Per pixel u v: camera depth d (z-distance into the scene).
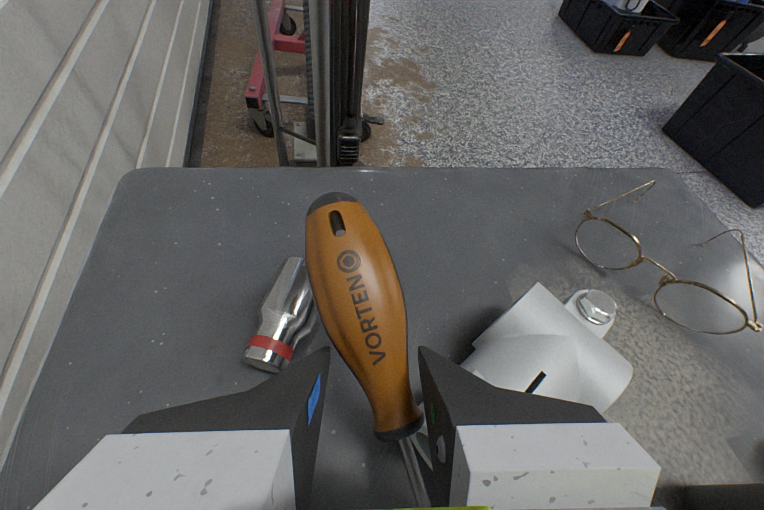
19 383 0.356
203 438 0.067
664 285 0.241
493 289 0.245
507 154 1.218
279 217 0.252
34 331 0.380
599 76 1.729
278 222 0.250
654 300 0.252
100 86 0.560
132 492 0.056
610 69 1.800
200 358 0.187
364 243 0.117
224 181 0.264
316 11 0.380
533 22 2.028
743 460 0.202
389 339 0.113
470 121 1.304
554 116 1.427
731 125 1.259
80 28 0.529
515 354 0.161
